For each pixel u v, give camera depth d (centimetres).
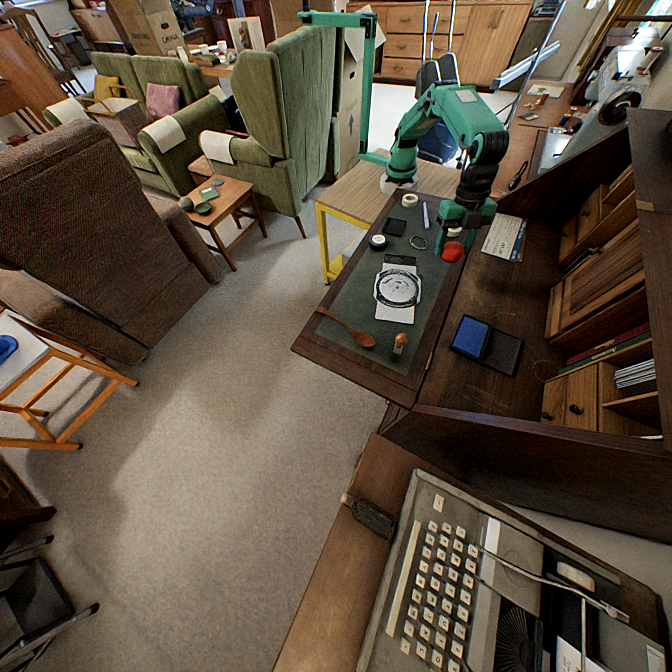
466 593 34.9
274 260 185.3
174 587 95.6
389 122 291.6
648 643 28.9
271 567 96.6
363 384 55.9
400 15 295.6
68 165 79.7
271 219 211.5
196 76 196.1
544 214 76.8
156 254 123.6
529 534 37.0
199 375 141.1
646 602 37.7
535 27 266.2
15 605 92.6
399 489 47.3
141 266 119.4
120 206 98.8
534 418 49.7
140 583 97.0
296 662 37.1
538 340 58.2
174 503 109.9
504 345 57.9
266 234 196.9
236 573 96.4
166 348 152.1
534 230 77.1
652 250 33.7
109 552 102.6
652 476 27.3
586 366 43.8
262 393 133.0
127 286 117.8
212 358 146.2
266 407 128.9
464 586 37.9
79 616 88.3
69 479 118.1
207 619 90.5
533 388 52.7
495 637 32.3
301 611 39.9
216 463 117.0
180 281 144.8
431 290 68.1
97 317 116.3
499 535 37.1
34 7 482.3
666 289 30.4
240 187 161.5
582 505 45.8
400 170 103.4
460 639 34.6
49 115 216.1
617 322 45.6
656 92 97.5
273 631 87.8
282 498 107.9
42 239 82.5
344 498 45.0
